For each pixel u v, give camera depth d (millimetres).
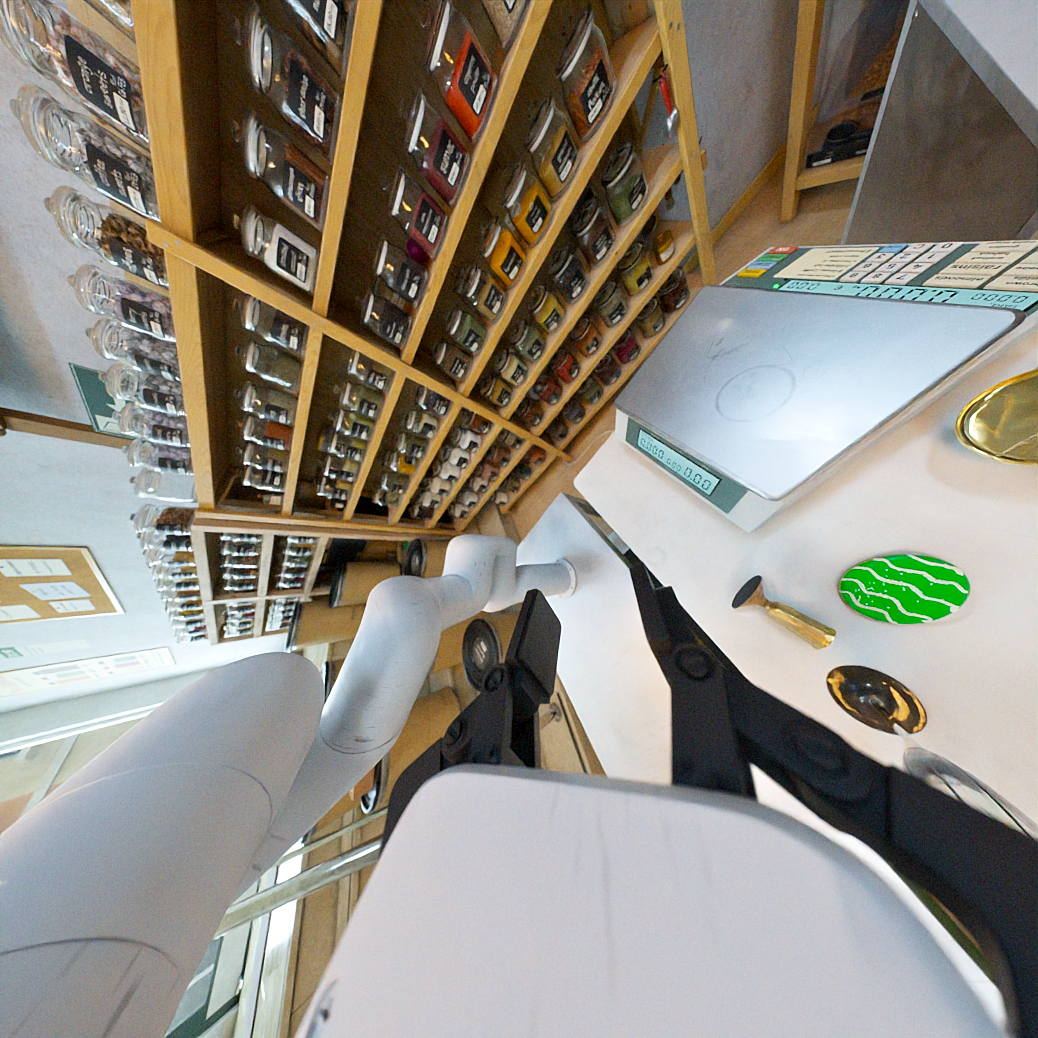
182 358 688
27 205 602
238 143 625
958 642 252
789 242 1047
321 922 1162
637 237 1073
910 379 226
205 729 110
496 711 77
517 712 87
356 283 890
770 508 306
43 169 579
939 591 257
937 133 358
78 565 1319
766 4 776
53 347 771
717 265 1246
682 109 664
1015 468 246
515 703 87
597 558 647
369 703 204
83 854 74
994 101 290
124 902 72
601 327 1203
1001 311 200
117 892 72
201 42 497
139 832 81
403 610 220
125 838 79
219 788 99
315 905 1179
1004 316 198
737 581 385
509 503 1921
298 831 165
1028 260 226
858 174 835
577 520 716
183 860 83
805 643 325
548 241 789
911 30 365
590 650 616
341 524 1378
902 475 293
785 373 290
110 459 1034
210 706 119
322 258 644
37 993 58
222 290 783
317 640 1624
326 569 2173
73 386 846
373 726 209
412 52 619
